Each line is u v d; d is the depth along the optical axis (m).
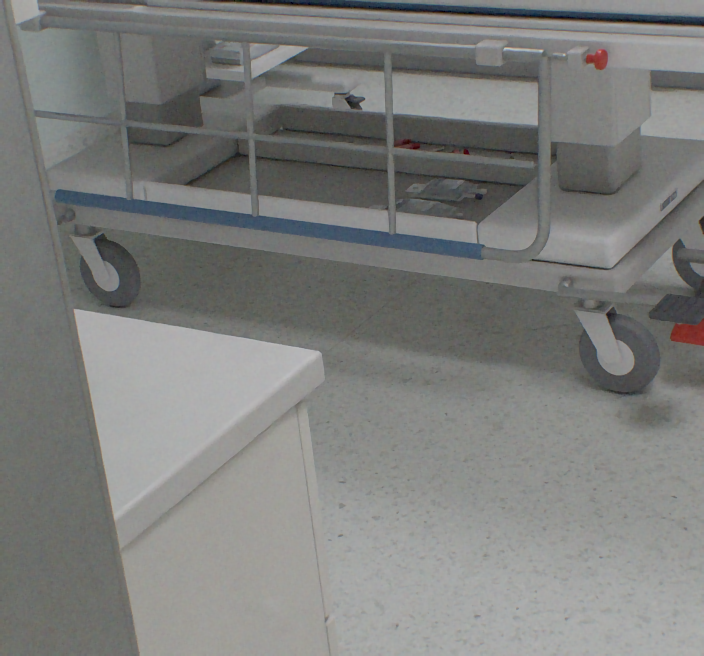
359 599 2.763
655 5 2.851
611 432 3.163
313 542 1.576
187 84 3.871
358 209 3.408
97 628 0.868
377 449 3.196
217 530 1.439
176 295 3.942
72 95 4.758
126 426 1.442
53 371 0.812
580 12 2.932
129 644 0.893
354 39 3.110
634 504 2.934
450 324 3.650
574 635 2.619
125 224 3.728
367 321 3.707
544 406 3.279
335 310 3.776
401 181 3.703
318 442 3.244
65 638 0.848
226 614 1.469
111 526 0.866
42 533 0.822
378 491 3.059
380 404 3.356
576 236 3.174
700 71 2.820
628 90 3.272
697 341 3.190
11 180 0.770
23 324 0.789
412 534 2.920
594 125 3.260
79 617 0.855
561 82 3.258
